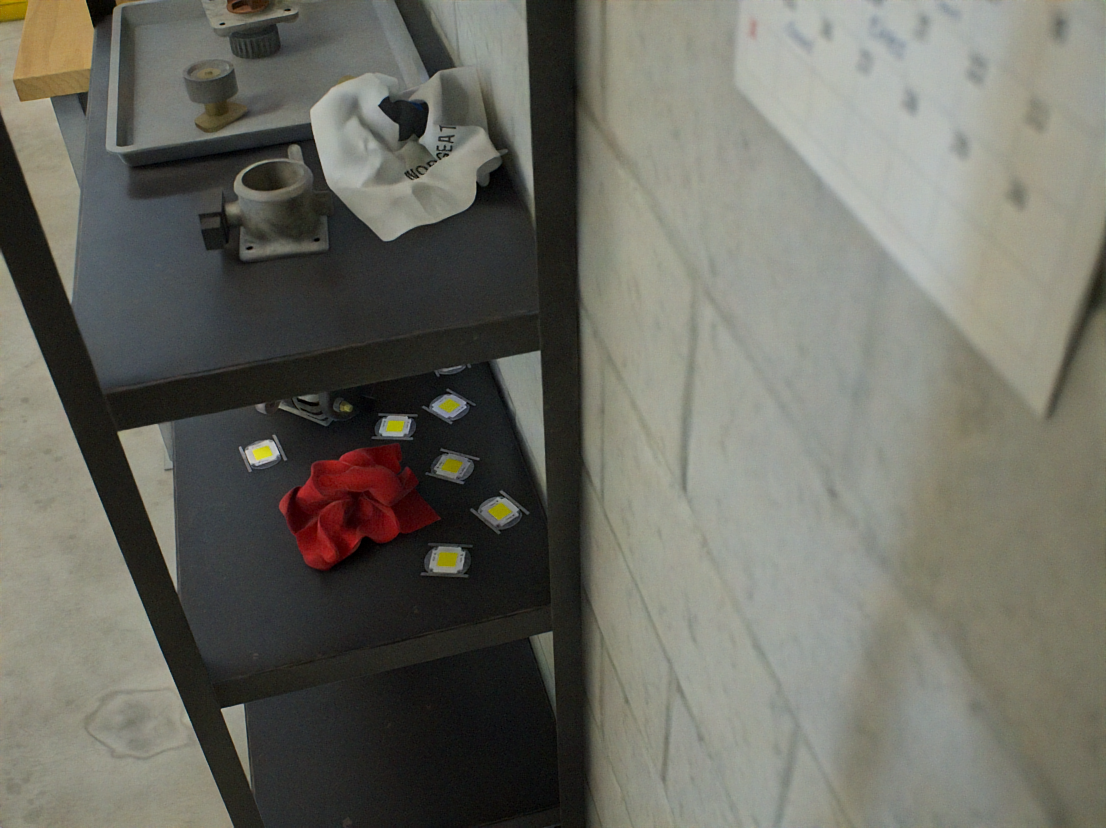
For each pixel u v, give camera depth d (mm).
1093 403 372
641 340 882
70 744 1856
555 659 1394
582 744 1530
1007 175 387
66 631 2033
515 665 1806
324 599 1348
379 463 1506
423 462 1521
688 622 907
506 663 1810
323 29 1560
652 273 820
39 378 2586
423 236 1159
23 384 2571
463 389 1633
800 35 515
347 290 1090
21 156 3397
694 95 670
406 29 1483
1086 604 396
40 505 2277
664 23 695
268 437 1568
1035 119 366
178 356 1020
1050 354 383
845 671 617
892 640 553
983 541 455
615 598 1162
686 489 855
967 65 396
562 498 1218
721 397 727
